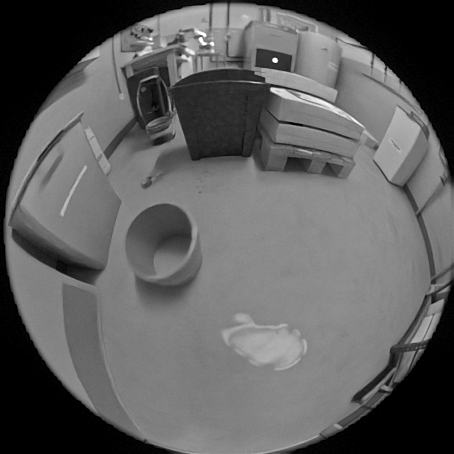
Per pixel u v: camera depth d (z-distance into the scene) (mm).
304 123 510
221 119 569
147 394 251
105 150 803
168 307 451
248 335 416
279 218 612
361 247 552
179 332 413
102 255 475
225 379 334
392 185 851
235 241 566
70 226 289
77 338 200
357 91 905
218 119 568
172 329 416
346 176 755
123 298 448
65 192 250
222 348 394
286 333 414
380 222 624
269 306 461
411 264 472
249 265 526
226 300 471
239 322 438
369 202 691
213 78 365
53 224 203
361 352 313
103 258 480
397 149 564
